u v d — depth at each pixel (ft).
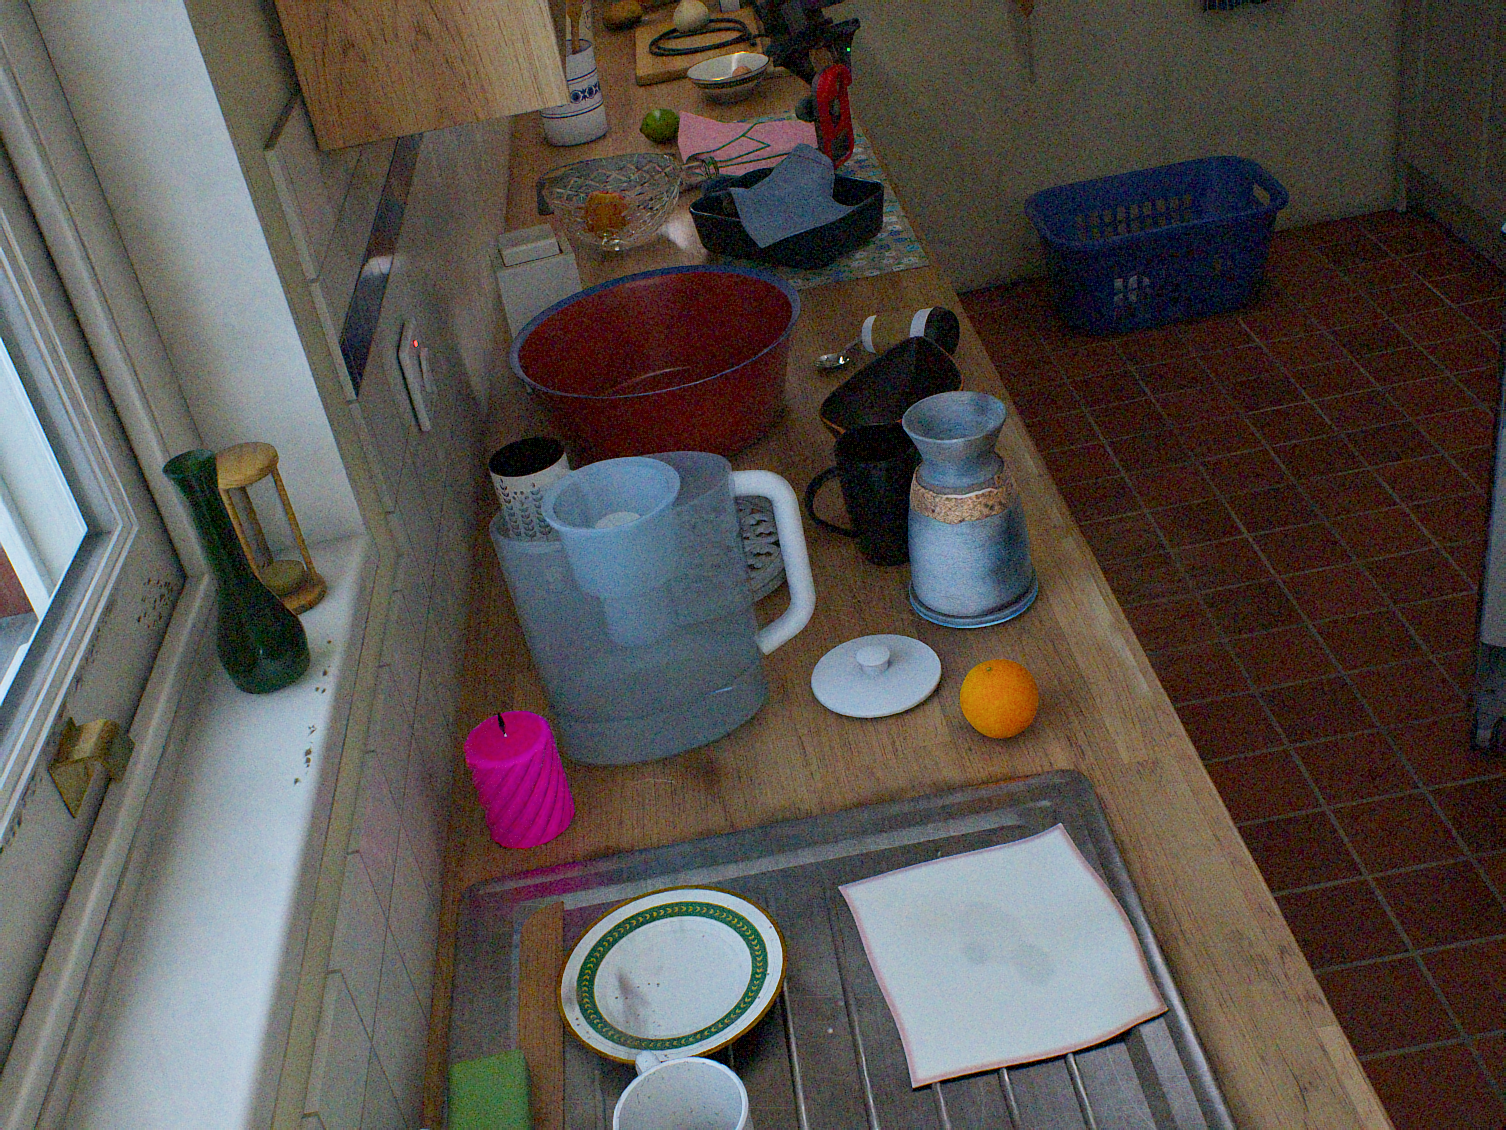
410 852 4.008
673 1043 3.653
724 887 4.120
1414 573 9.633
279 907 3.120
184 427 4.022
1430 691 8.739
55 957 2.919
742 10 11.145
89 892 3.056
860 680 4.650
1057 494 5.398
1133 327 12.854
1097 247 12.274
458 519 5.535
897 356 5.986
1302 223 13.984
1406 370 11.644
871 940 3.871
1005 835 4.110
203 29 3.679
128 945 3.100
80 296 3.621
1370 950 7.348
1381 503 10.298
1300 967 3.591
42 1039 2.755
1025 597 4.859
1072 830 4.055
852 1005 3.716
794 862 4.147
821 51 10.246
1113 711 4.423
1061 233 13.428
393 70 4.375
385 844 3.790
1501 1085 6.658
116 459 3.748
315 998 3.159
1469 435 10.791
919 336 5.980
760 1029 3.713
